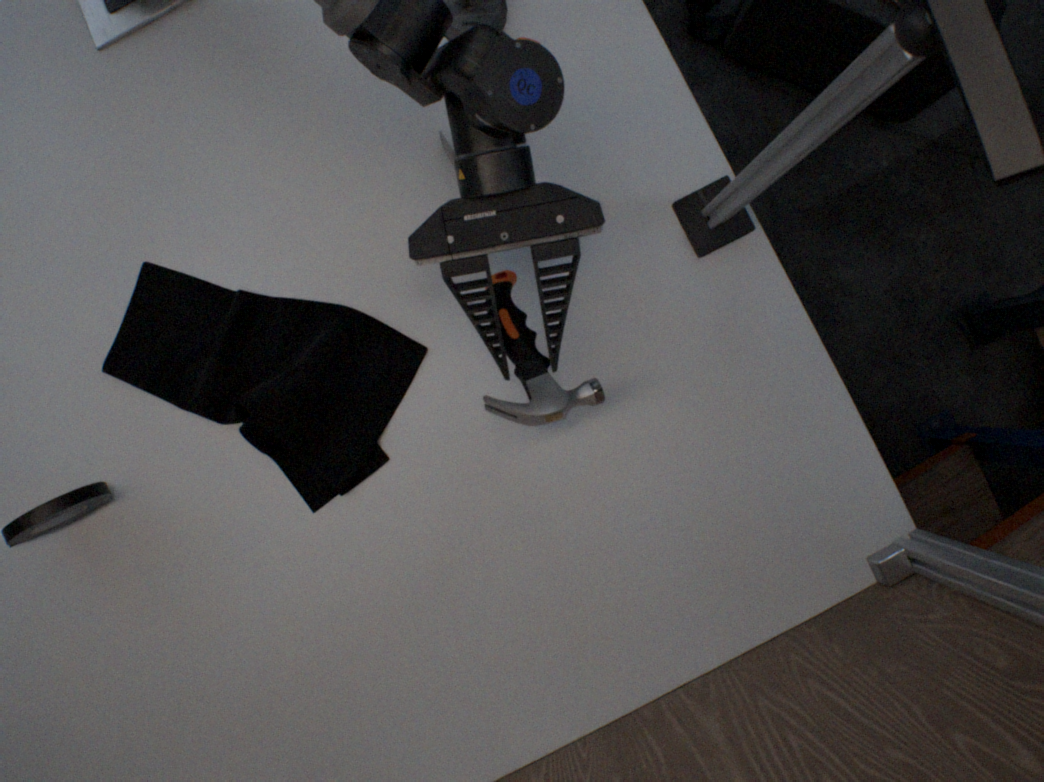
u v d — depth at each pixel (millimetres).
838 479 746
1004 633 541
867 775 476
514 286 753
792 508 745
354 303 752
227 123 758
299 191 756
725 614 742
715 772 573
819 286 1545
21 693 738
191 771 736
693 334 751
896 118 1519
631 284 753
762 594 742
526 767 733
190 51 761
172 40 761
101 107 759
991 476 1532
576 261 605
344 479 736
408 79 542
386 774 736
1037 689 456
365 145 757
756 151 1555
